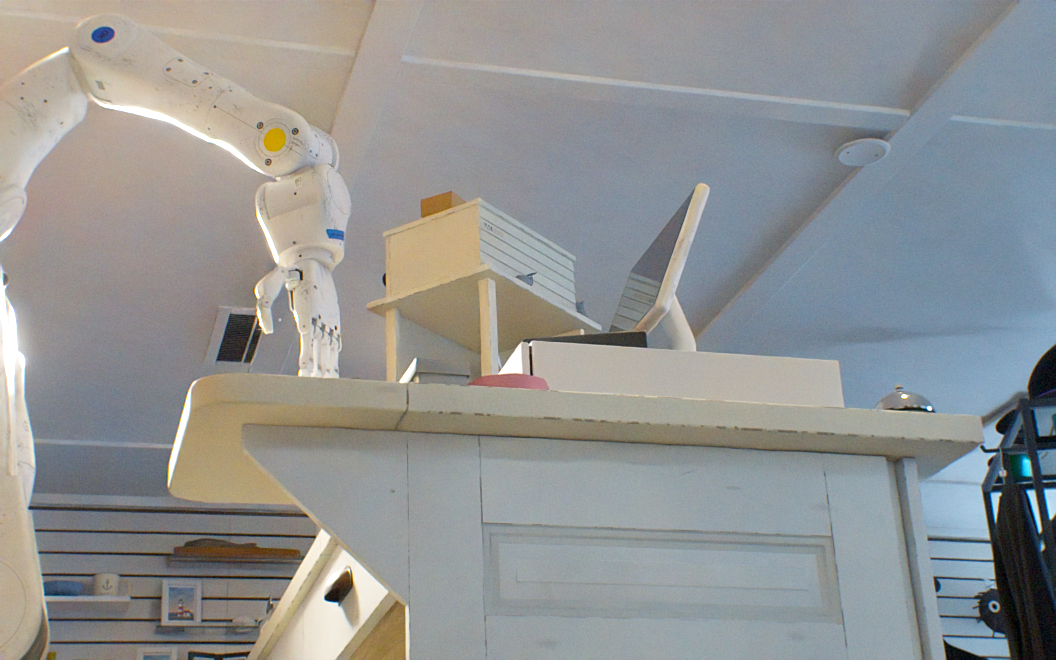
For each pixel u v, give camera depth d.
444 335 3.483
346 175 3.829
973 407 5.507
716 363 2.118
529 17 3.305
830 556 2.010
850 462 2.063
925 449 2.066
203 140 3.693
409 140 3.729
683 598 1.940
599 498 1.954
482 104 3.600
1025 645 4.408
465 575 1.873
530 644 1.863
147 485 5.864
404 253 3.374
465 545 1.887
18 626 2.047
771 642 1.942
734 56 3.471
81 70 2.196
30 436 2.452
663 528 1.961
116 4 3.213
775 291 4.536
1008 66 3.563
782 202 4.089
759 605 1.964
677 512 1.974
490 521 1.906
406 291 3.297
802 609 1.977
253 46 3.334
